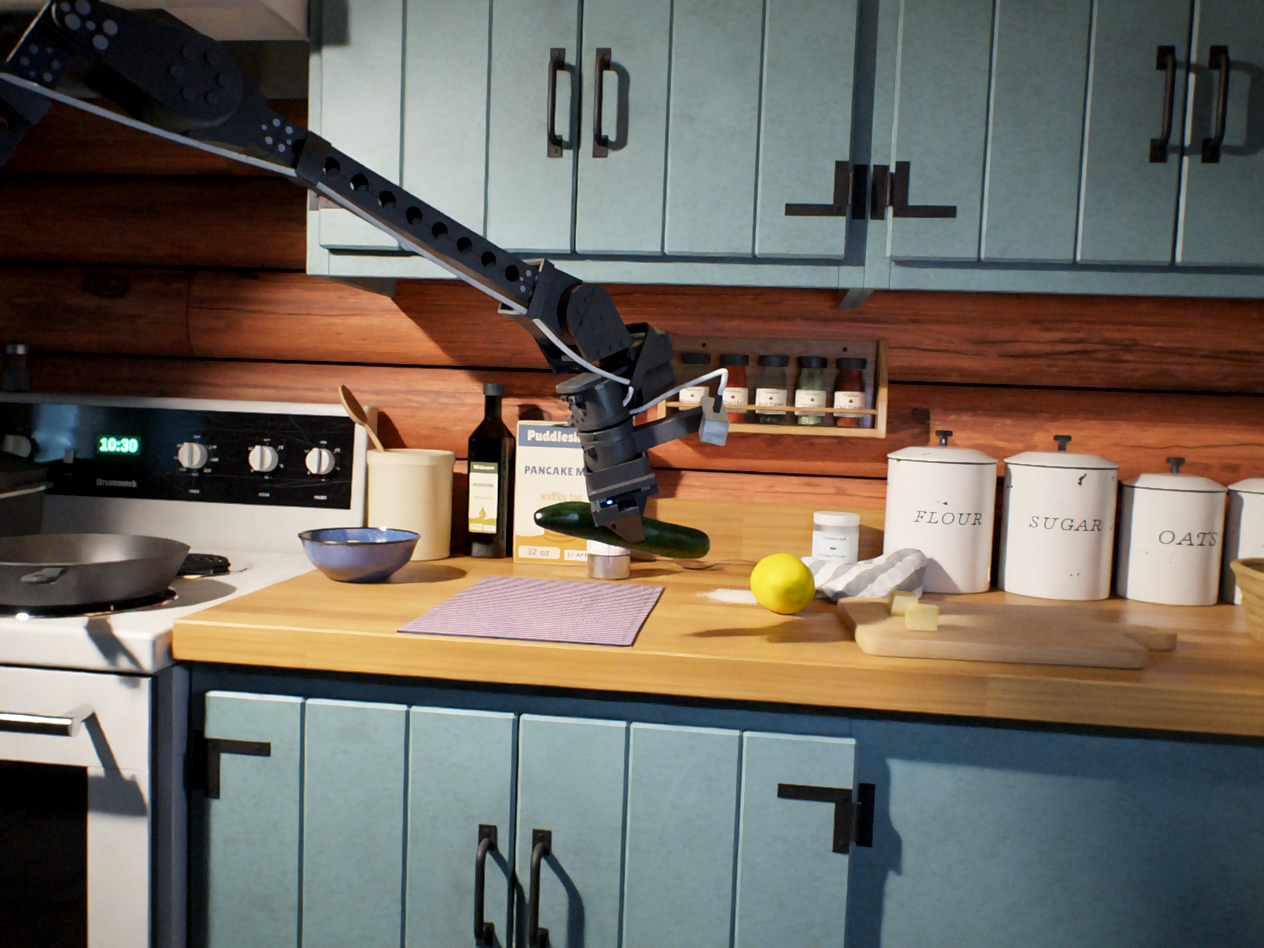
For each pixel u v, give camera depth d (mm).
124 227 1838
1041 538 1512
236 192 1818
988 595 1528
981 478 1522
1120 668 1115
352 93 1429
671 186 1385
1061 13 1310
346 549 1398
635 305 1739
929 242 1349
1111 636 1175
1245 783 1090
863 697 1088
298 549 1749
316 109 1458
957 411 1682
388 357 1813
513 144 1407
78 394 1813
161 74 790
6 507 1569
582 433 1097
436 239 960
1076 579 1502
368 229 1440
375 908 1198
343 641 1154
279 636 1163
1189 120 1302
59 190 1856
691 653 1111
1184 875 1104
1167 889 1107
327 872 1202
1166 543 1496
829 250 1365
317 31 1450
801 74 1354
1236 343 1626
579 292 1039
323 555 1409
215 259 1840
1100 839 1112
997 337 1670
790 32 1352
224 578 1501
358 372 1820
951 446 1575
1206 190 1304
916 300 1691
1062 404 1668
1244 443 1630
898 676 1082
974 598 1499
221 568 1549
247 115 853
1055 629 1202
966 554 1524
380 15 1417
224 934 1223
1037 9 1313
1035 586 1520
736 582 1559
